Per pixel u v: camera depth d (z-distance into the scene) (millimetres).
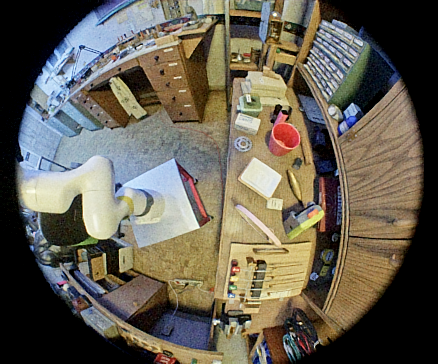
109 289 471
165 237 522
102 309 200
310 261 318
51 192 110
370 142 143
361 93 194
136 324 280
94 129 1491
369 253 98
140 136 1356
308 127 490
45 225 148
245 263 327
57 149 1654
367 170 155
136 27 538
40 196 80
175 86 833
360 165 178
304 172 427
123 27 474
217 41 843
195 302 768
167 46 491
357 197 180
